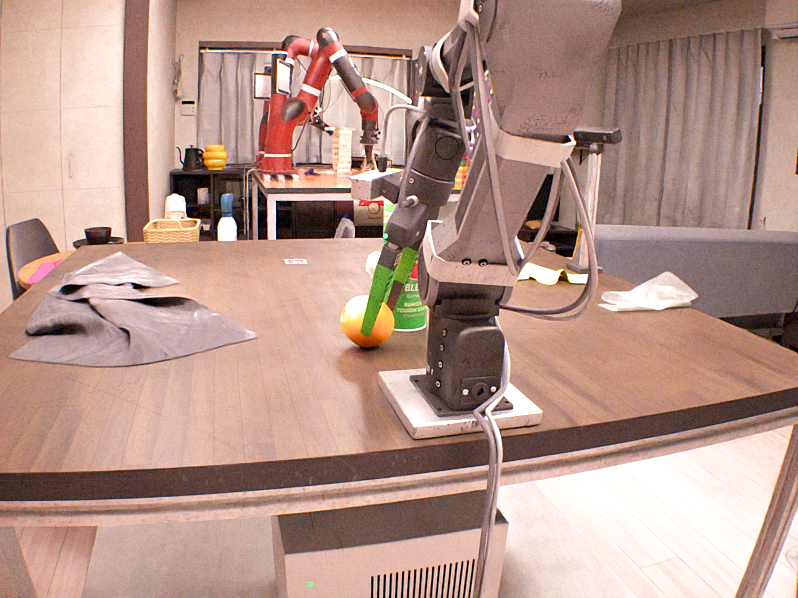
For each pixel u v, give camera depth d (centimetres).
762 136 364.1
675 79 426.1
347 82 286.2
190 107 439.4
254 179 366.6
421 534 89.2
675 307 102.3
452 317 56.0
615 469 210.7
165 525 134.3
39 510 46.1
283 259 129.4
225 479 48.3
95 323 74.0
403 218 65.7
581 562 127.4
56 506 45.7
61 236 295.0
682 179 432.1
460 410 55.5
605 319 93.4
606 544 167.6
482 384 54.8
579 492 196.1
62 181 287.8
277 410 58.4
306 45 322.8
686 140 424.1
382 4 458.1
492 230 48.3
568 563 127.2
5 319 81.0
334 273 117.8
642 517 180.5
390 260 66.8
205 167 455.9
